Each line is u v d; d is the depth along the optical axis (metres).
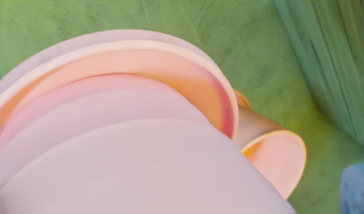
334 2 0.344
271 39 0.444
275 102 0.485
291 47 0.461
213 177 0.109
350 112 0.453
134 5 0.364
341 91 0.437
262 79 0.462
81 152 0.114
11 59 0.337
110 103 0.128
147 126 0.120
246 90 0.458
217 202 0.102
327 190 0.484
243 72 0.446
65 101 0.131
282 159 0.439
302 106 0.507
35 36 0.338
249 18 0.421
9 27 0.326
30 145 0.124
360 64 0.375
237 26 0.419
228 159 0.118
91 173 0.109
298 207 0.485
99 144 0.115
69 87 0.136
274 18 0.435
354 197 0.104
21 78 0.128
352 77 0.401
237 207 0.102
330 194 0.480
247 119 0.403
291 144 0.425
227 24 0.413
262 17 0.428
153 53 0.142
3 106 0.136
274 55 0.455
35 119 0.130
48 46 0.346
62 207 0.104
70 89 0.135
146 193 0.102
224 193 0.105
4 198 0.118
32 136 0.127
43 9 0.332
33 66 0.129
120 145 0.114
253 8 0.418
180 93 0.154
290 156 0.432
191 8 0.389
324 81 0.452
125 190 0.103
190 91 0.154
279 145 0.437
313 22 0.390
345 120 0.476
